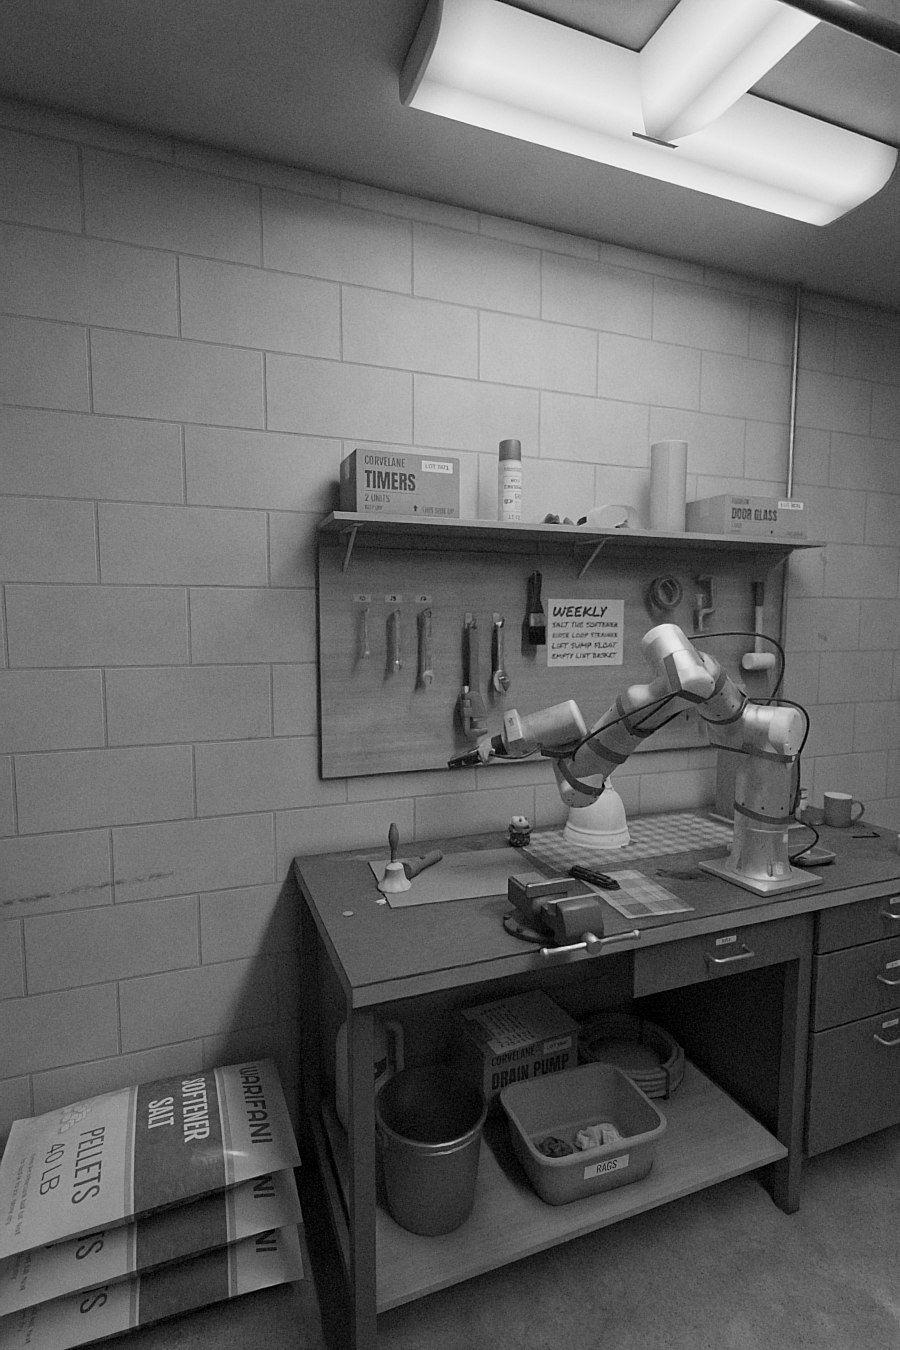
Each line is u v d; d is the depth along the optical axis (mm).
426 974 1239
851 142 1561
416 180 1743
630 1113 1724
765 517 2087
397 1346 1397
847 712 2570
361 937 1368
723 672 1503
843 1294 1505
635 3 1245
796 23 1191
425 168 1697
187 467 1662
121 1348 1394
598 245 2022
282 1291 1512
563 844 1936
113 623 1631
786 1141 1698
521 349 1959
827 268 2178
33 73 1403
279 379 1723
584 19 1278
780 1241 1634
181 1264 1456
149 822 1697
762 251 2078
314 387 1756
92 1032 1689
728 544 2107
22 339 1517
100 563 1610
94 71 1398
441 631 1920
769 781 1613
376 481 1638
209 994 1786
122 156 1558
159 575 1659
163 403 1631
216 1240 1421
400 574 1862
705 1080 1949
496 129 1452
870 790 2652
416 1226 1454
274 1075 1757
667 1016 2178
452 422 1901
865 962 1706
